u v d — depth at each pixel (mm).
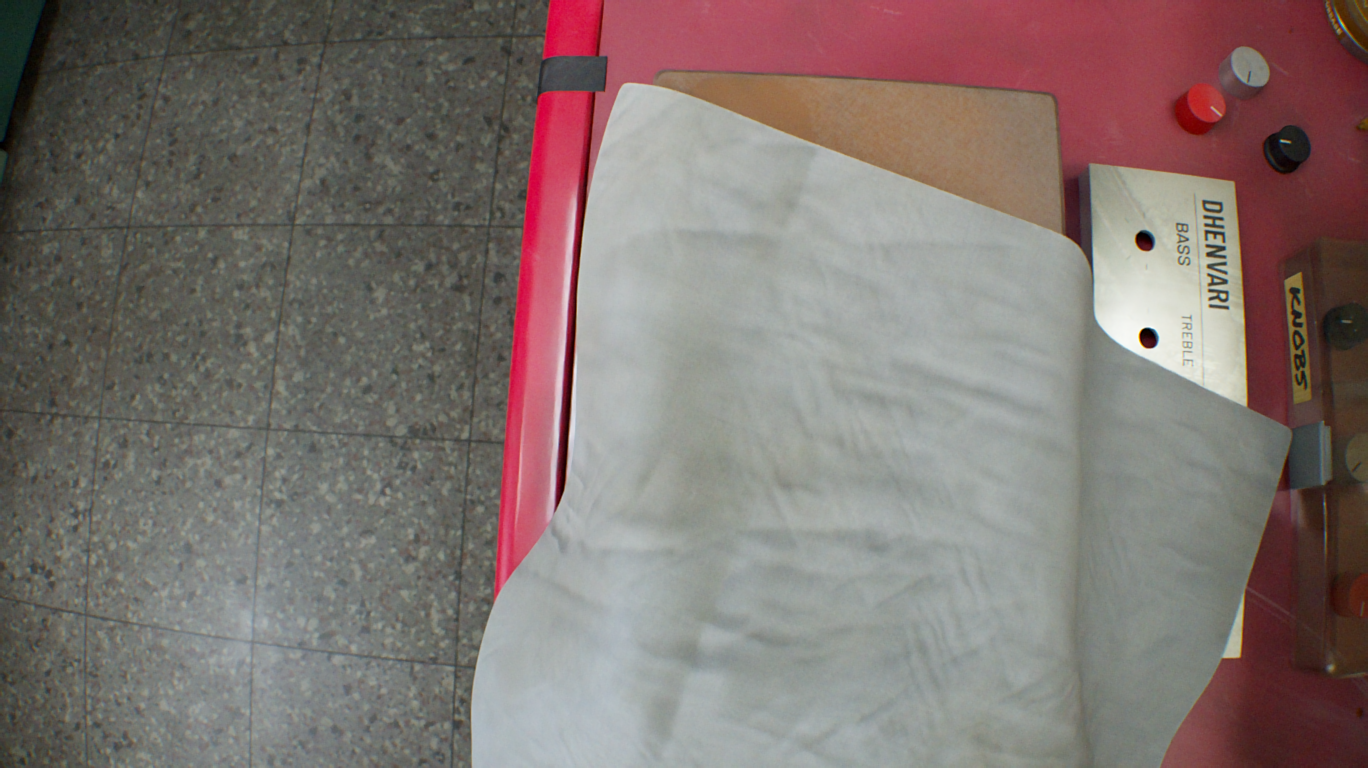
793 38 447
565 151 441
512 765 390
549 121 444
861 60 444
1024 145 357
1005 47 444
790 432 341
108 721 1232
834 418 342
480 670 419
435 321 1309
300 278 1326
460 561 1257
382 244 1329
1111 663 381
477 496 1270
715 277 349
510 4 1382
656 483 337
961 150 357
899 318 347
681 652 329
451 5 1386
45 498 1288
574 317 429
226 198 1350
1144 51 442
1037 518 332
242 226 1342
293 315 1317
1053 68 441
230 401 1301
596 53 449
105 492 1286
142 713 1234
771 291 349
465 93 1361
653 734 333
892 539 335
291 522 1272
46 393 1314
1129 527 389
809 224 353
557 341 427
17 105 1400
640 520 337
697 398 342
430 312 1311
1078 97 439
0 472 1297
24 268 1348
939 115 360
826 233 352
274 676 1239
